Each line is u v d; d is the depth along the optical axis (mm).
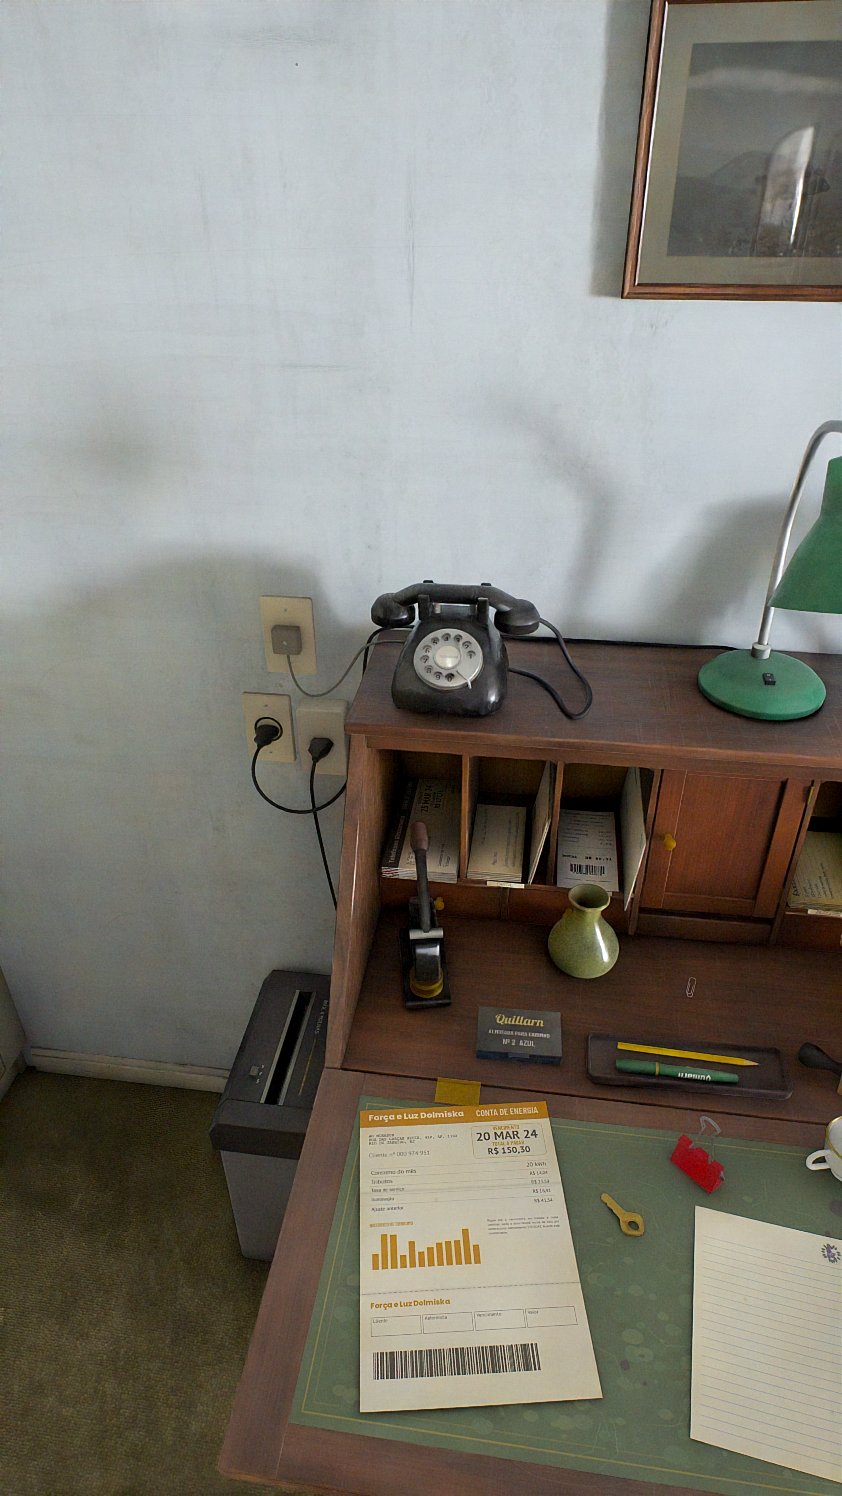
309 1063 1527
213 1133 1454
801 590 849
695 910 1233
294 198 1033
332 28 945
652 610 1241
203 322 1119
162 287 1104
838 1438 783
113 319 1132
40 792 1576
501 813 1354
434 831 1313
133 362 1157
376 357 1114
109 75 994
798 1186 969
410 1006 1164
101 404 1192
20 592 1364
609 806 1389
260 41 959
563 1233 929
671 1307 872
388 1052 1114
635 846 1206
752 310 1031
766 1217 942
